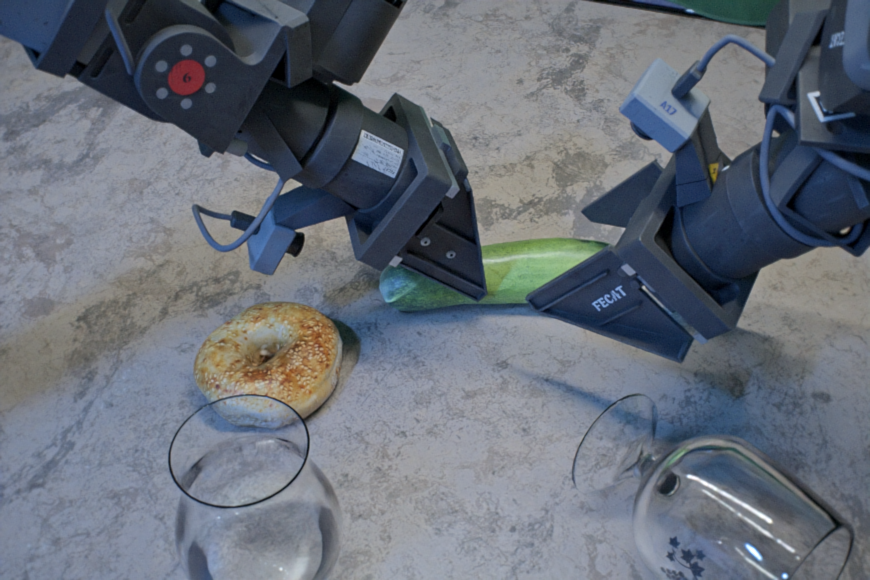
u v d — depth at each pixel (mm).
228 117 460
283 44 453
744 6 935
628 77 866
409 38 927
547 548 494
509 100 836
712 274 480
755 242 449
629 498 517
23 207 724
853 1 323
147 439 551
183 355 602
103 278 660
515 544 496
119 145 788
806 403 567
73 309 636
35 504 516
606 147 779
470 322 623
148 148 784
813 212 422
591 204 588
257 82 457
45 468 535
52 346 609
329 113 515
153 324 624
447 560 489
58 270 667
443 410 566
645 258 468
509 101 835
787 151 426
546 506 514
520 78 866
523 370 590
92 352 605
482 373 589
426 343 609
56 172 759
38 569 485
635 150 775
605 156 769
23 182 749
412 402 571
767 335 611
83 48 408
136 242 690
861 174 376
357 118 516
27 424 560
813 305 632
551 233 693
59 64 407
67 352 605
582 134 794
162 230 700
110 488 524
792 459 535
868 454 537
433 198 520
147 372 591
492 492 521
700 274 484
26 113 830
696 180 465
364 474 531
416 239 568
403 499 518
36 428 557
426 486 524
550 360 596
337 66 486
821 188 412
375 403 571
